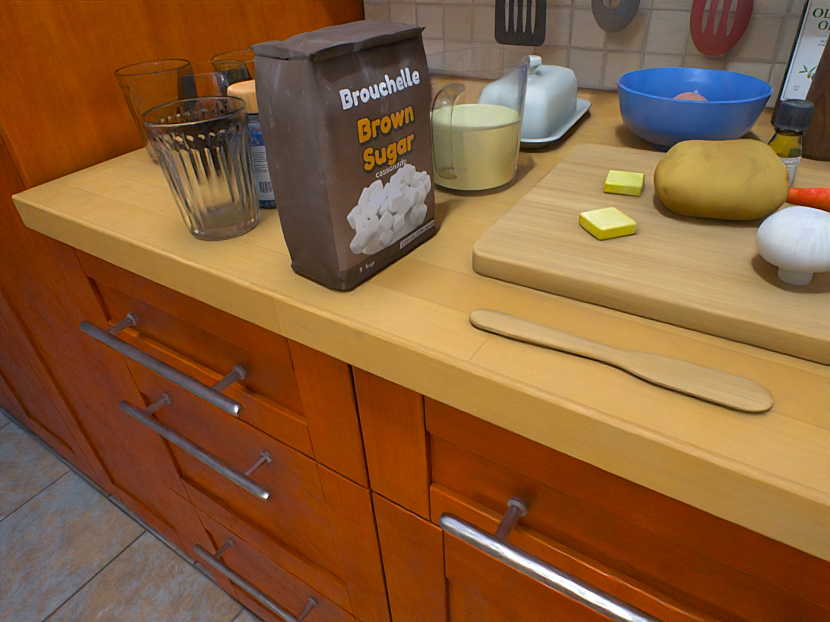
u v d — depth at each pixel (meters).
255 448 0.580
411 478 0.433
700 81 0.608
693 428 0.265
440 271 0.397
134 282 0.536
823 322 0.298
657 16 0.711
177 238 0.462
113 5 0.606
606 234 0.383
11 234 0.722
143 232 0.476
